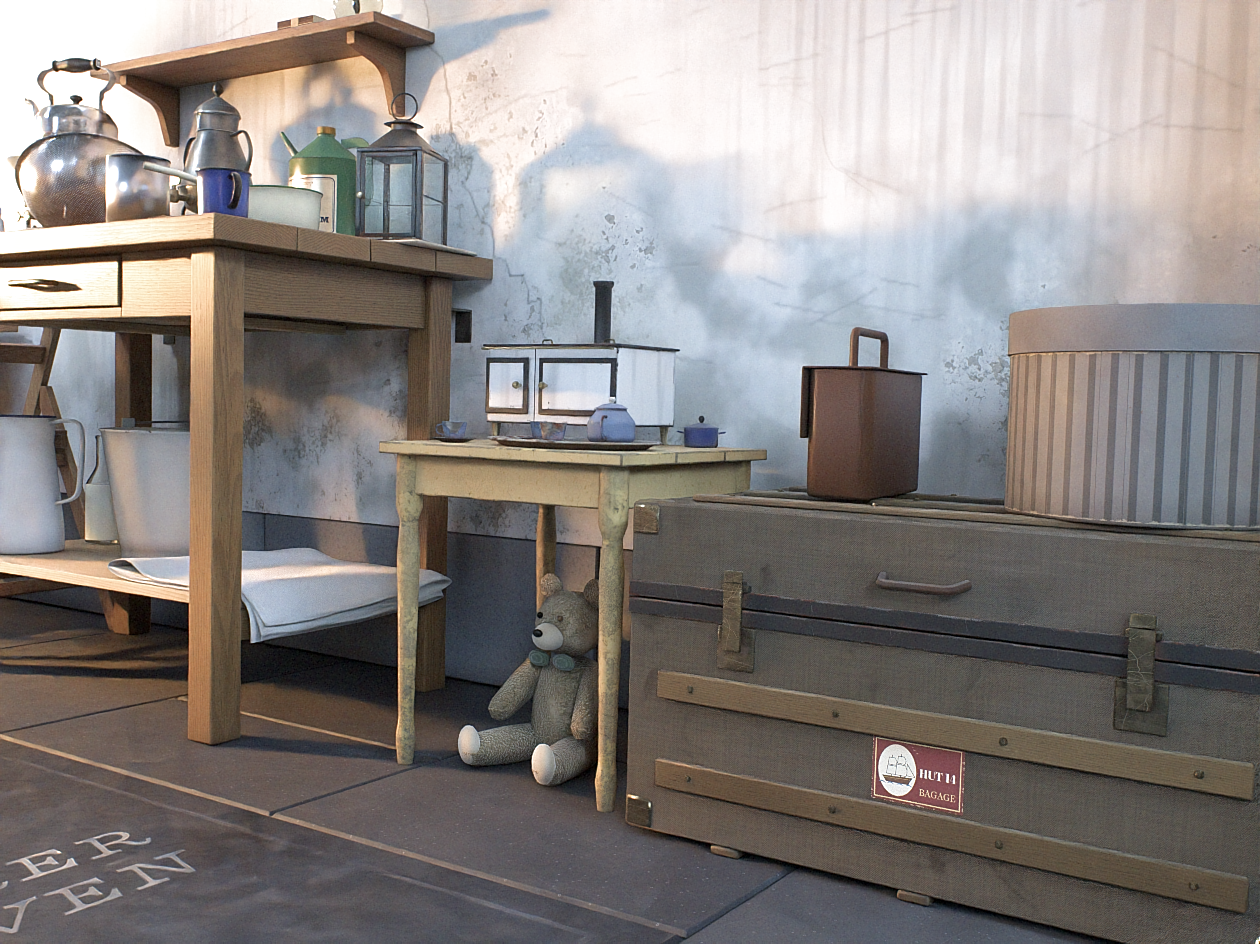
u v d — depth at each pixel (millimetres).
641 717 1696
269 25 2869
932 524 1470
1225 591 1301
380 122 2694
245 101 2921
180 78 2948
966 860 1459
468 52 2557
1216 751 1310
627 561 2388
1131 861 1351
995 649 1430
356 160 2386
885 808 1501
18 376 3448
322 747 2099
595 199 2401
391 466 2709
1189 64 1831
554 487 1833
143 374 3004
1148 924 1352
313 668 2709
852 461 1690
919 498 1838
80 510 3109
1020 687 1418
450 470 1940
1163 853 1342
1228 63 1803
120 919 1393
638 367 2048
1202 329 1361
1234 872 1305
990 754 1431
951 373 2037
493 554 2566
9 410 3477
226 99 2956
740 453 2010
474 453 1878
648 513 1676
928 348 2056
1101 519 1415
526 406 2096
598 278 2403
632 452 1786
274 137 2872
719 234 2258
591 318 2414
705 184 2270
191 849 1612
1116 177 1890
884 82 2082
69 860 1563
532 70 2471
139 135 3134
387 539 2724
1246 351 1359
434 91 2609
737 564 1609
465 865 1582
